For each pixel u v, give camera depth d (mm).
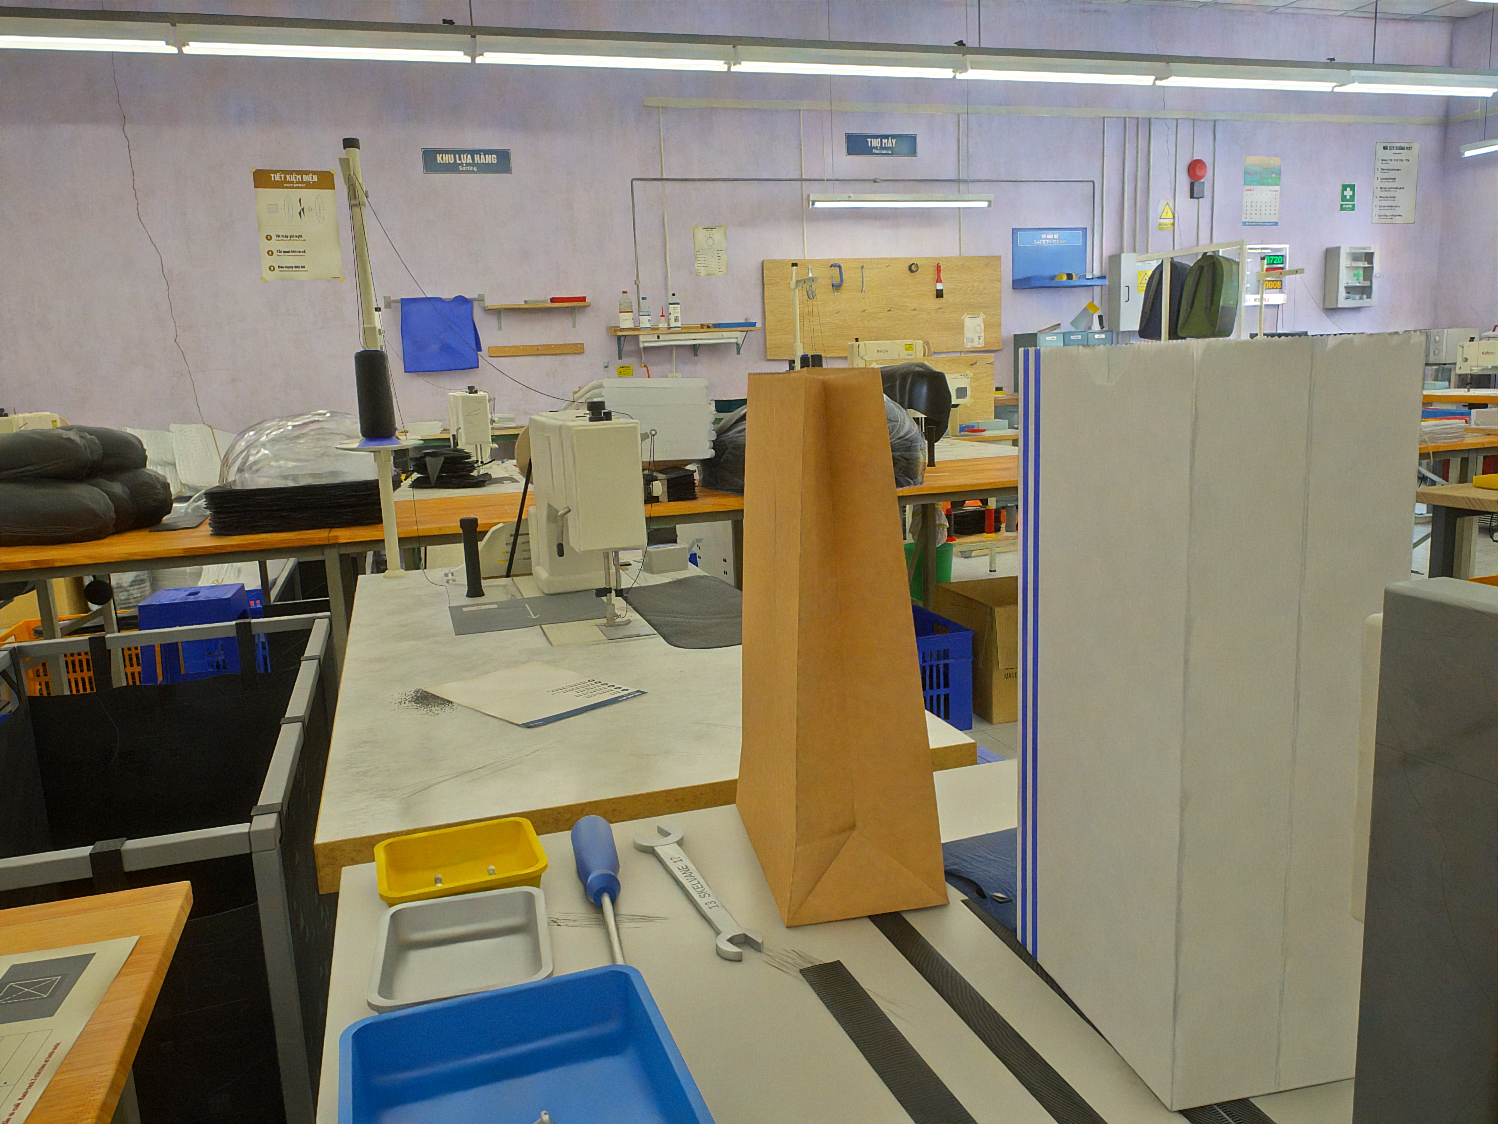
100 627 4047
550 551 1713
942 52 5592
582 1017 575
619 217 6787
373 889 760
